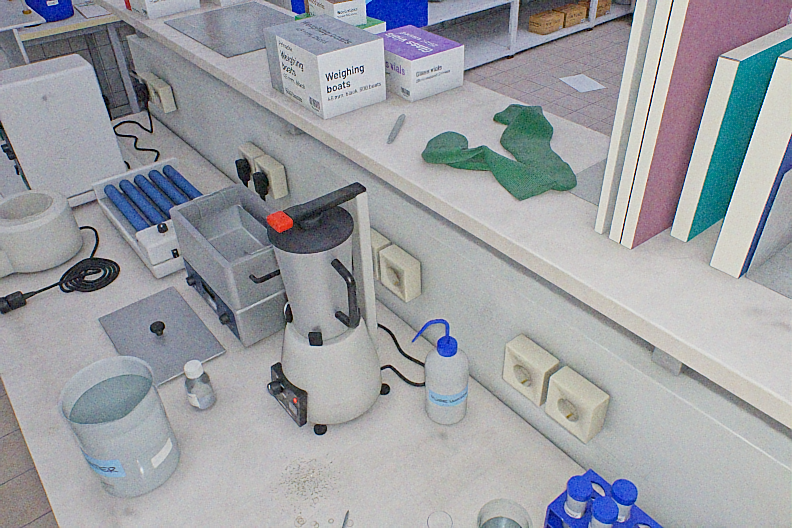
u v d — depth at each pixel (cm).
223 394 118.6
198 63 137.5
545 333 97.7
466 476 102.8
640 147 68.6
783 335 63.0
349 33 109.3
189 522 98.1
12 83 150.5
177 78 187.0
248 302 121.8
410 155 96.2
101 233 163.8
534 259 75.7
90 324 135.7
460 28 552.9
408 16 414.8
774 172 62.3
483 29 548.4
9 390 121.4
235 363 124.9
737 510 81.2
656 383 83.5
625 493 86.4
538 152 93.9
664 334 64.4
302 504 99.8
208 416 114.6
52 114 158.5
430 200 88.1
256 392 118.7
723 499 82.4
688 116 68.2
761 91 69.3
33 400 119.1
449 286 114.2
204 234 136.8
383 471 104.1
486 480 102.1
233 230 140.8
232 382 120.9
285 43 108.4
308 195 146.8
